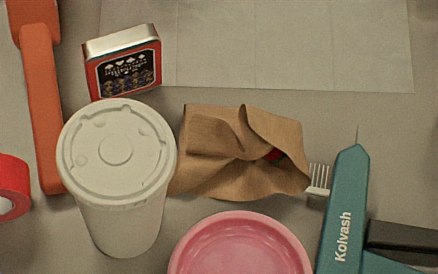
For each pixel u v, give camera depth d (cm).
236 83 95.0
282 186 87.4
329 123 93.2
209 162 88.9
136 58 87.6
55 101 87.2
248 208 89.5
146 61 88.8
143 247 85.8
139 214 76.3
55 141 87.3
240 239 87.2
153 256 87.5
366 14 98.5
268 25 97.9
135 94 94.3
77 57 96.4
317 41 97.1
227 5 98.9
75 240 88.1
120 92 92.7
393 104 94.1
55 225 88.7
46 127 87.2
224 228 86.9
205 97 94.4
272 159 90.5
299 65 95.9
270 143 83.5
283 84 95.0
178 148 92.1
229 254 86.6
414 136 92.7
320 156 91.7
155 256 87.5
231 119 90.4
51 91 87.1
